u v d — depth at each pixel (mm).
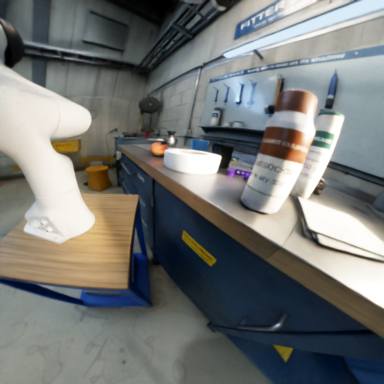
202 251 281
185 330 342
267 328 98
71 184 224
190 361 196
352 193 376
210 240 251
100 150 2491
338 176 438
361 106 250
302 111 97
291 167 126
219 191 226
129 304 386
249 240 141
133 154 493
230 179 309
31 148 119
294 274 92
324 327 61
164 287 608
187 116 1304
